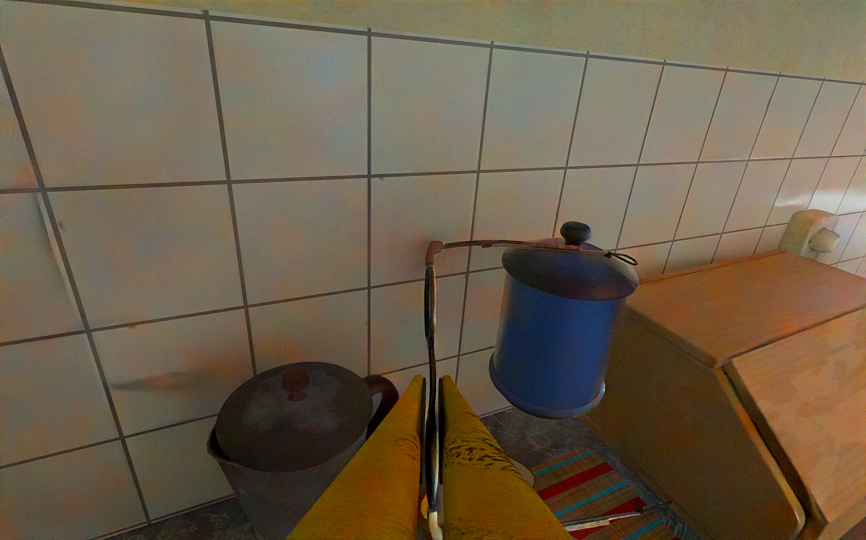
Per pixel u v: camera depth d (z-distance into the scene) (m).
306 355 0.419
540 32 0.398
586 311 0.298
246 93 0.309
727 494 0.414
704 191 0.589
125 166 0.295
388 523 0.089
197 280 0.346
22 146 0.268
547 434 0.559
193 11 0.278
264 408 0.297
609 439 0.542
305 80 0.322
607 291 0.294
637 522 0.456
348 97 0.340
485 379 0.549
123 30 0.267
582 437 0.558
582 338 0.308
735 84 0.530
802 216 0.708
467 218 0.436
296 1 0.307
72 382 0.336
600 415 0.550
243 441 0.279
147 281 0.331
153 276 0.331
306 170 0.349
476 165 0.416
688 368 0.433
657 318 0.467
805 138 0.644
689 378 0.433
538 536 0.086
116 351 0.341
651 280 0.553
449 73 0.368
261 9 0.300
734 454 0.403
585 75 0.429
